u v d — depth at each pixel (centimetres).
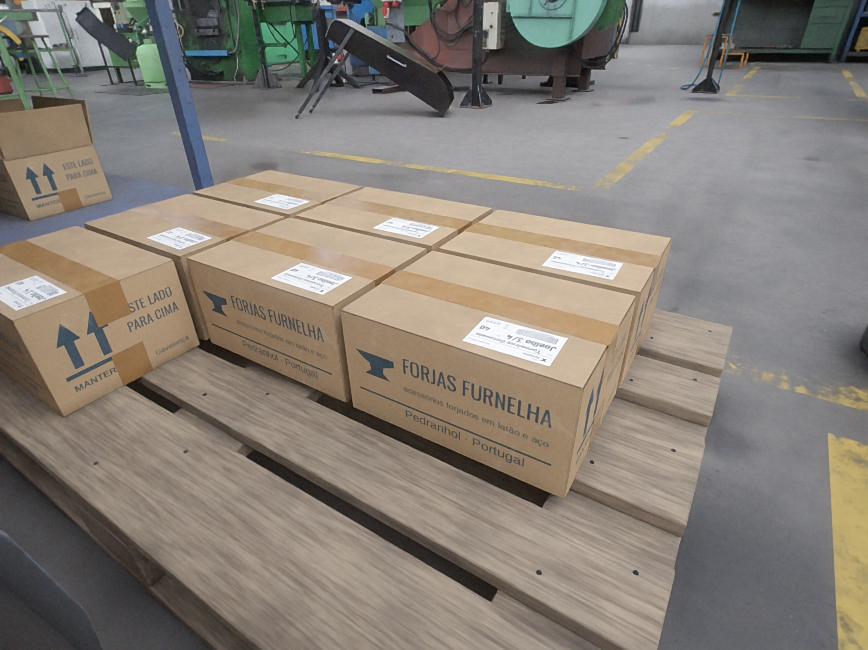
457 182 222.4
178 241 83.1
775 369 99.1
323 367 70.2
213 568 49.8
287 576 48.9
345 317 62.2
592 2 376.2
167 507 56.3
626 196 198.8
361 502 56.8
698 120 342.5
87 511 61.0
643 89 502.3
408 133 326.9
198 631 56.4
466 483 58.2
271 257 76.9
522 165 246.1
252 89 595.9
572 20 387.8
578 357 52.0
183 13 659.7
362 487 58.1
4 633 13.3
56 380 67.8
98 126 383.0
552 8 391.7
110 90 621.5
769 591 60.9
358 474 59.8
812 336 109.0
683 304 122.6
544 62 447.1
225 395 73.4
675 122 337.6
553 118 364.1
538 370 50.3
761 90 473.1
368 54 363.0
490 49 468.0
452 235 84.4
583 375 49.4
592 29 432.8
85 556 67.2
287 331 71.1
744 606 59.4
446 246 79.0
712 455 80.1
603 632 43.7
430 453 78.9
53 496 73.4
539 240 80.2
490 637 43.6
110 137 340.8
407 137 315.3
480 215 91.7
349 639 43.7
